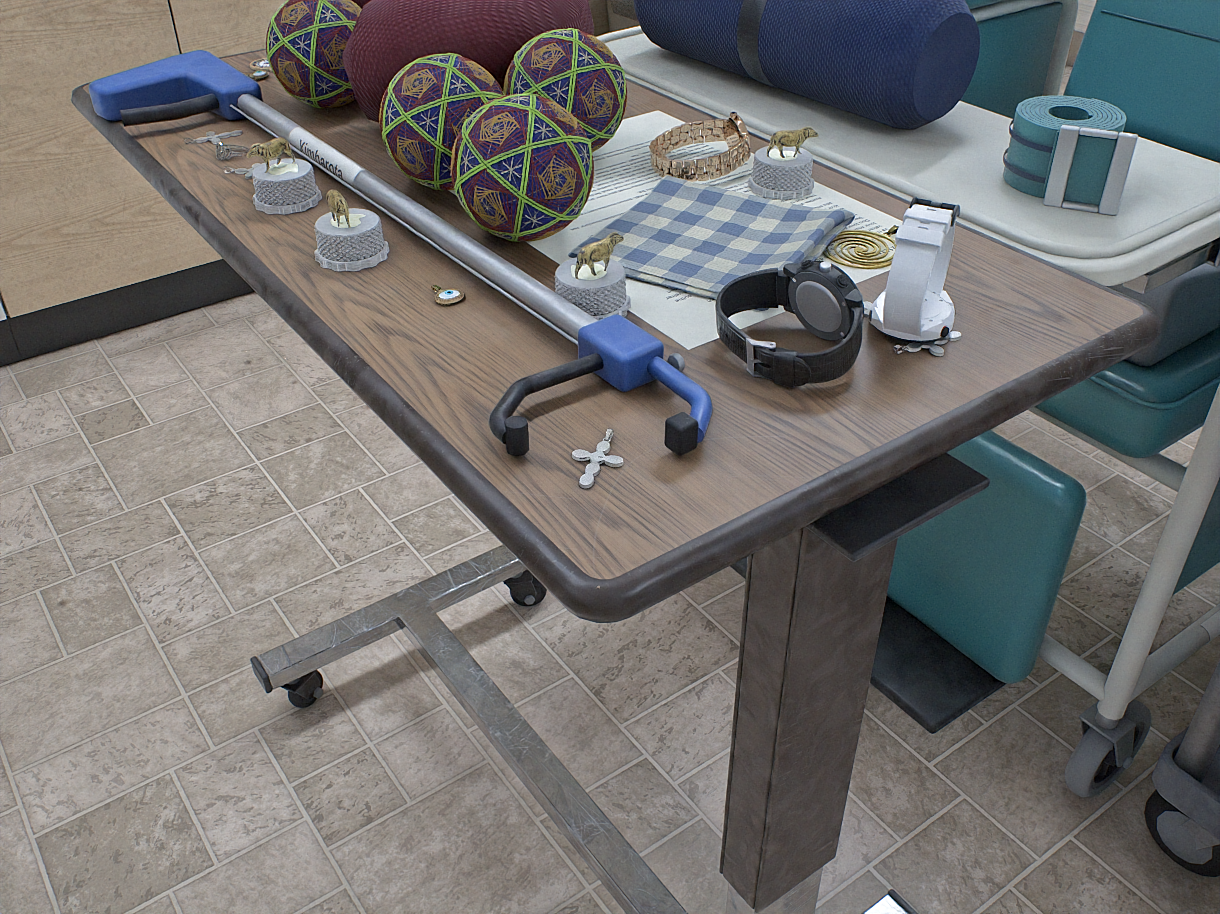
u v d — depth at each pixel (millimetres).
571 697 1370
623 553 461
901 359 581
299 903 1151
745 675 675
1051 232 742
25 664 1421
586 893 1158
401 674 1403
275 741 1320
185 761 1297
